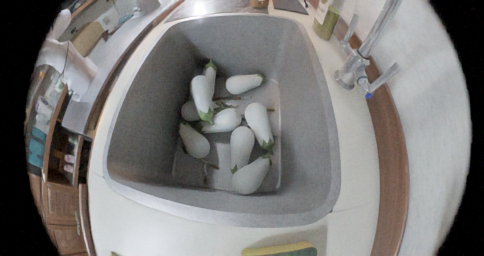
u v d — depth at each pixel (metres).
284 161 0.444
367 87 0.168
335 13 0.206
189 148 0.428
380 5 0.102
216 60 0.519
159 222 0.156
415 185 0.091
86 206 0.135
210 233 0.156
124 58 0.329
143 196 0.167
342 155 0.193
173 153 0.478
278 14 0.344
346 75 0.217
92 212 0.138
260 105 0.454
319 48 0.281
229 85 0.510
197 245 0.148
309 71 0.278
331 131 0.204
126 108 0.242
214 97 0.571
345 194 0.172
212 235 0.155
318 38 0.299
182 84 0.508
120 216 0.150
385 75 0.123
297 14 0.354
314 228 0.157
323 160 0.211
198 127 0.479
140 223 0.152
